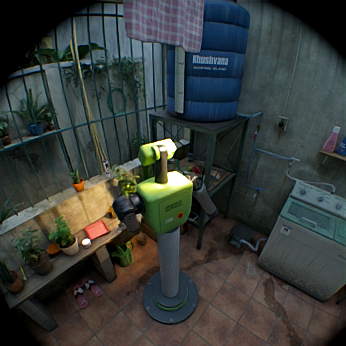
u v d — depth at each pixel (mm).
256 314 1625
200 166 2251
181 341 1444
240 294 1787
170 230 1091
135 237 2342
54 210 1378
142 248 2210
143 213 1007
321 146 1537
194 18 623
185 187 974
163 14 532
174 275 1407
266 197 2155
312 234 1425
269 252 1807
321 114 1436
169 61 1376
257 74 1610
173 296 1626
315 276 1570
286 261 1716
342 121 1353
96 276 1890
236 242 2323
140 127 3630
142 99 3208
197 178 1110
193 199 3006
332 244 1345
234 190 2384
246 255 2167
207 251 2203
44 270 1220
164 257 1245
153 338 1453
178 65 1291
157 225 990
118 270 1964
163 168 919
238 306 1690
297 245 1562
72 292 1726
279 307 1670
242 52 1284
